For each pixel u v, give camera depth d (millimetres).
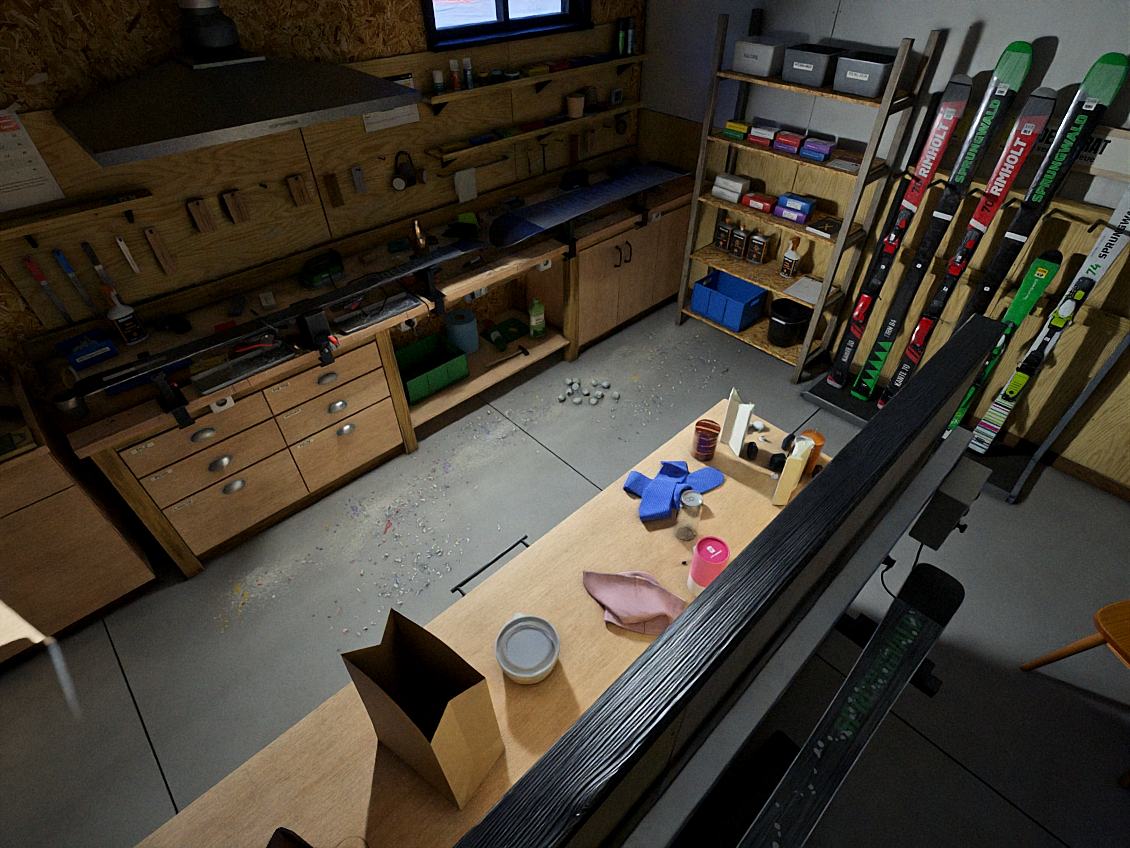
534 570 1560
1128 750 2081
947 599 1430
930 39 2610
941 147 2717
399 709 974
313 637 2382
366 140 2777
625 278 3786
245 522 2645
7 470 1916
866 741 1191
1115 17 2222
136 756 2048
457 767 1069
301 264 2828
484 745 1148
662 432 3315
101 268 2263
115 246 2294
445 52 2837
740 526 1674
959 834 1890
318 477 2813
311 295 2681
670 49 3606
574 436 3286
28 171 2016
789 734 2114
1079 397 2827
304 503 2878
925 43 2679
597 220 3331
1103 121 2377
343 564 2644
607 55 3411
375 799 1160
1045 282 2630
